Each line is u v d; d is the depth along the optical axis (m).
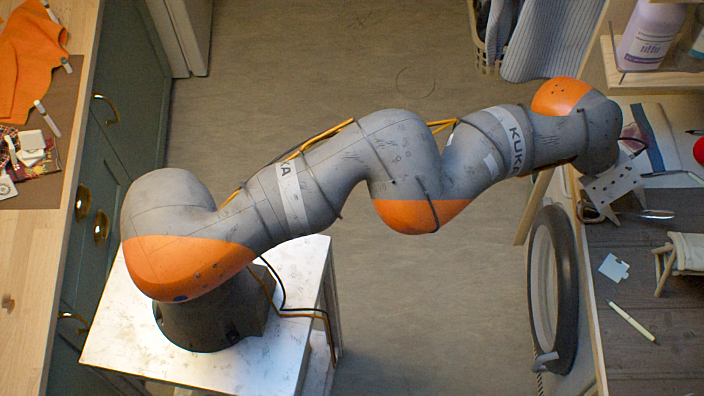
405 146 1.359
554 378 2.258
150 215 1.339
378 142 1.360
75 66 1.979
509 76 1.965
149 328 1.719
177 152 2.909
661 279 1.658
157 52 2.719
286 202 1.356
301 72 3.044
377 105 2.976
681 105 1.900
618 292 1.706
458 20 3.132
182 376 1.674
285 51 3.086
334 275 1.988
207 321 1.608
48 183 1.844
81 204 1.930
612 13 1.646
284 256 1.782
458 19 3.134
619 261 1.735
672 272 1.640
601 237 1.759
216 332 1.646
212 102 2.995
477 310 2.638
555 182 2.206
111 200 2.227
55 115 1.921
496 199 2.805
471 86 3.003
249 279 1.599
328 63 3.059
